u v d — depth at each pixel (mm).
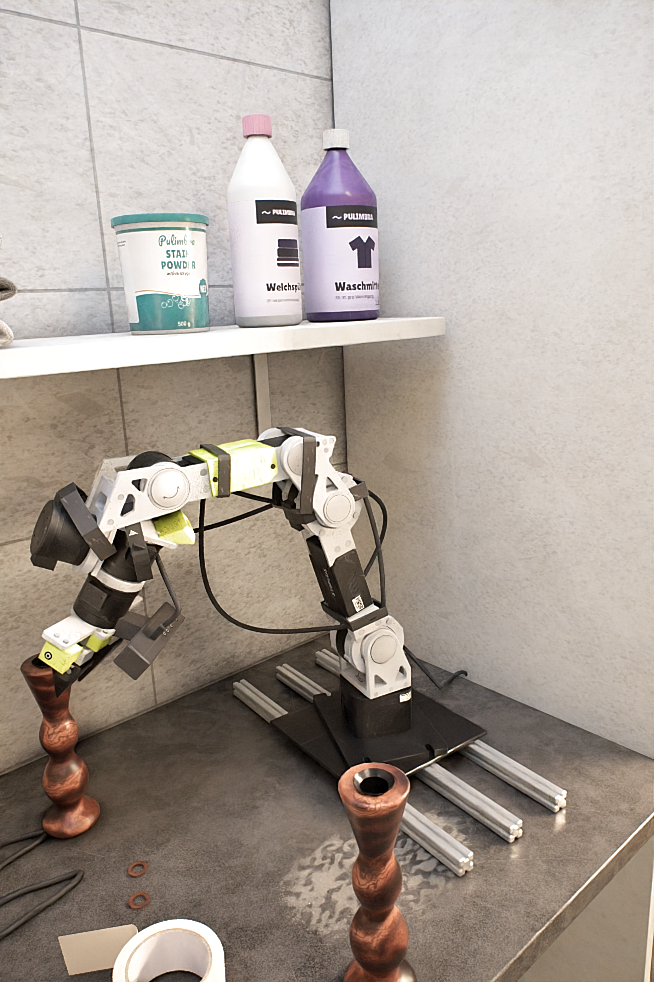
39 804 893
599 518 943
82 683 1017
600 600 966
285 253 907
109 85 911
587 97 847
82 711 1024
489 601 1106
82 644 758
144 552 734
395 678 928
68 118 885
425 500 1162
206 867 782
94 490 772
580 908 736
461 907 717
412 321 988
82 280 927
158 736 1024
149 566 747
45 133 870
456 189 1003
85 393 953
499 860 774
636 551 915
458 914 709
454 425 1088
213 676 1167
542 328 949
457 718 987
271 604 1225
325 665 1185
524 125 911
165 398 1032
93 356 701
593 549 959
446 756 952
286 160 1103
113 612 764
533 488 1008
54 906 739
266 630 915
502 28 907
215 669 1168
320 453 810
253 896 741
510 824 795
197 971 655
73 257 915
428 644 1222
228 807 873
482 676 1147
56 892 757
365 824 562
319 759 912
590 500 948
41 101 861
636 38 796
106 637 763
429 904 722
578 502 961
